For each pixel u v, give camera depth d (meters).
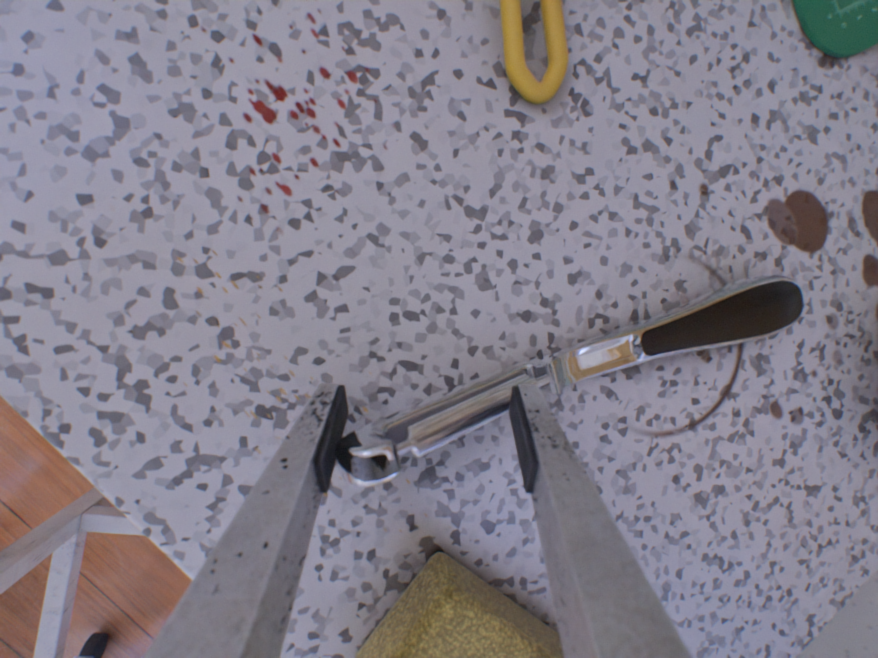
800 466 0.192
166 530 0.137
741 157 0.177
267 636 0.077
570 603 0.080
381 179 0.146
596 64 0.161
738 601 0.189
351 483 0.113
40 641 0.704
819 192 0.186
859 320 0.195
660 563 0.179
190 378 0.136
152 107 0.130
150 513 0.136
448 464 0.157
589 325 0.166
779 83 0.179
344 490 0.149
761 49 0.176
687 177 0.172
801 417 0.190
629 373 0.171
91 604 0.902
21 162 0.124
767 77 0.177
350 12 0.141
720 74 0.172
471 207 0.153
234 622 0.071
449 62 0.149
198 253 0.135
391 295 0.149
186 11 0.130
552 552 0.093
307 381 0.144
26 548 0.601
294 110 0.139
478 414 0.132
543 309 0.161
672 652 0.068
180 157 0.132
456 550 0.159
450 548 0.158
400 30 0.144
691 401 0.178
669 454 0.177
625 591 0.076
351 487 0.149
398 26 0.144
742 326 0.163
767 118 0.178
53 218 0.126
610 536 0.086
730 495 0.185
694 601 0.184
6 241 0.124
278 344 0.142
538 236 0.159
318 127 0.141
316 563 0.148
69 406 0.130
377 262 0.147
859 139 0.190
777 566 0.193
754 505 0.188
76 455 0.131
